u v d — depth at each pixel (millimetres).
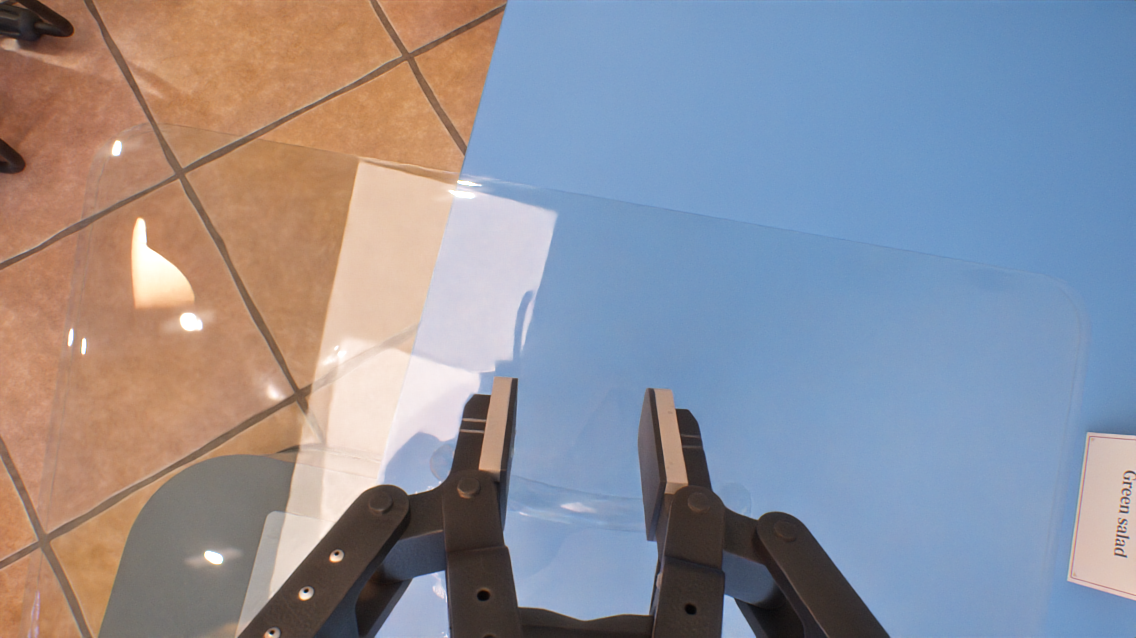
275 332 1155
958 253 438
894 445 416
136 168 1196
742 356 422
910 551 405
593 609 394
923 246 438
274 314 1160
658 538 166
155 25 1243
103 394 1128
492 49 1257
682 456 168
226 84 1228
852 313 429
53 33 1196
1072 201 447
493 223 431
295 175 1203
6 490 1097
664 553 143
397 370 1151
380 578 152
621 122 446
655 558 400
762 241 435
